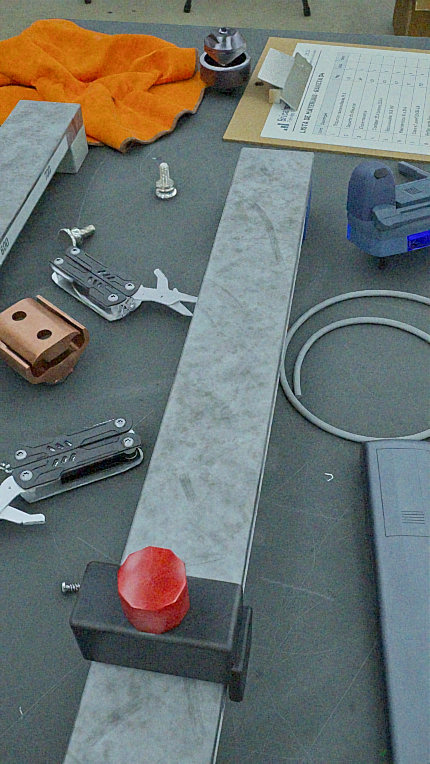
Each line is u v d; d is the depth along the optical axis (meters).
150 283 0.589
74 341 0.515
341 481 0.460
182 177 0.687
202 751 0.303
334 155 0.705
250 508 0.379
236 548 0.364
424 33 2.487
